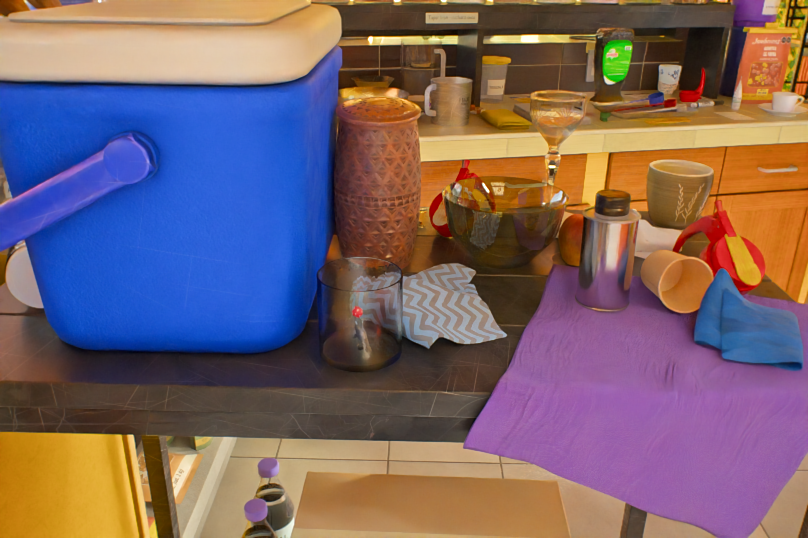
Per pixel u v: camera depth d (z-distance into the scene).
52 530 1.059
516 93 2.657
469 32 2.367
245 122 0.572
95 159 0.570
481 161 2.065
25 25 0.554
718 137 2.211
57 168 0.593
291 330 0.681
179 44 0.546
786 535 1.854
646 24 2.414
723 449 0.642
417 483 1.122
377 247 0.852
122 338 0.665
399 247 0.862
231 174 0.592
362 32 2.416
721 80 2.664
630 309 0.785
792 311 0.783
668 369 0.668
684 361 0.674
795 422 0.631
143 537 1.433
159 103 0.563
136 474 1.380
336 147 0.842
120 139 0.562
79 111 0.567
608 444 0.647
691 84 2.697
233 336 0.661
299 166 0.620
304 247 0.662
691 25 2.455
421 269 0.884
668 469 0.652
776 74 2.482
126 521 1.336
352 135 0.809
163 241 0.620
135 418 0.659
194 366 0.668
